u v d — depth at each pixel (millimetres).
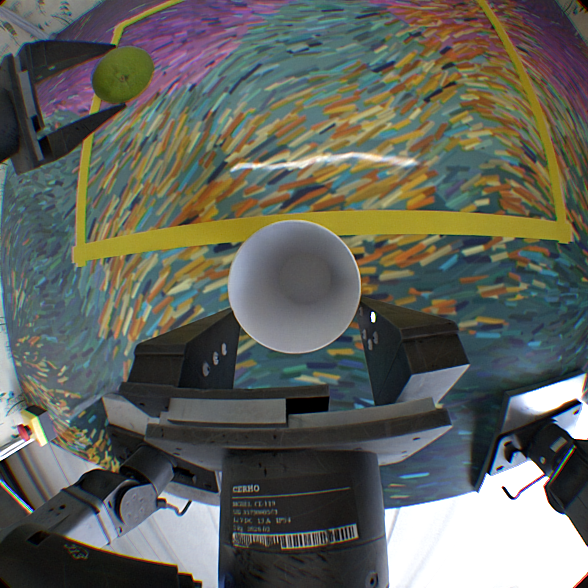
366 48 239
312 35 245
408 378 86
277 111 264
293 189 271
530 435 232
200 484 298
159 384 85
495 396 263
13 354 379
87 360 334
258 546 52
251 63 259
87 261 316
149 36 269
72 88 297
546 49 178
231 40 258
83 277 319
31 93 90
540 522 1030
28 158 117
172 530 1424
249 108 267
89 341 329
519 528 1064
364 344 161
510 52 200
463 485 279
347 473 68
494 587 1160
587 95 175
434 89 235
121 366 324
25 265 343
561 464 164
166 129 282
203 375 112
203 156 280
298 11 240
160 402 86
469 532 1121
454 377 88
